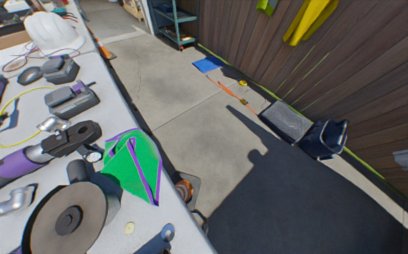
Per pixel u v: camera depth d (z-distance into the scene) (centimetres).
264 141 113.2
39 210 14.3
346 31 73.6
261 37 121.2
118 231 19.3
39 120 29.2
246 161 100.6
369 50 69.8
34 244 12.1
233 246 69.2
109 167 22.8
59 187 16.0
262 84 153.5
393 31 58.1
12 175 18.7
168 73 158.4
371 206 87.0
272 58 124.6
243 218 77.9
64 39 46.1
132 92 133.1
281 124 113.9
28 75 35.0
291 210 82.6
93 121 28.3
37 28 38.9
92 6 312.0
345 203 87.4
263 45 124.4
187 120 118.5
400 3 51.2
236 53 158.7
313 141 99.2
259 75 149.5
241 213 79.4
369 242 73.2
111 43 193.3
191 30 204.7
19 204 17.4
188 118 120.0
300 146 110.8
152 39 212.3
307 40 93.3
